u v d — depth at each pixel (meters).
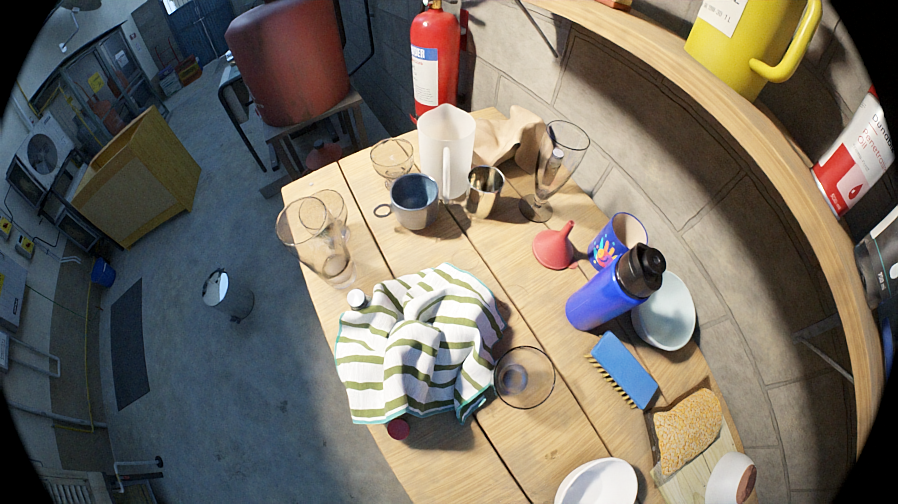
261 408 1.090
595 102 0.447
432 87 0.734
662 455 0.298
